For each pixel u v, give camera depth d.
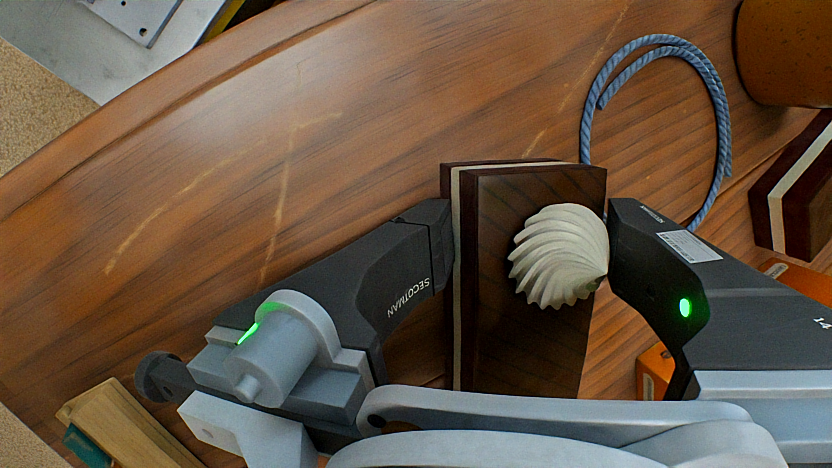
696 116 0.174
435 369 0.177
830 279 0.186
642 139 0.169
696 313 0.068
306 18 0.141
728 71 0.172
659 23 0.153
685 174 0.183
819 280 0.190
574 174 0.117
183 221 0.130
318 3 0.140
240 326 0.076
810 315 0.052
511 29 0.139
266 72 0.123
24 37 0.276
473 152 0.150
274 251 0.143
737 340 0.051
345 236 0.148
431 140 0.145
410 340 0.168
